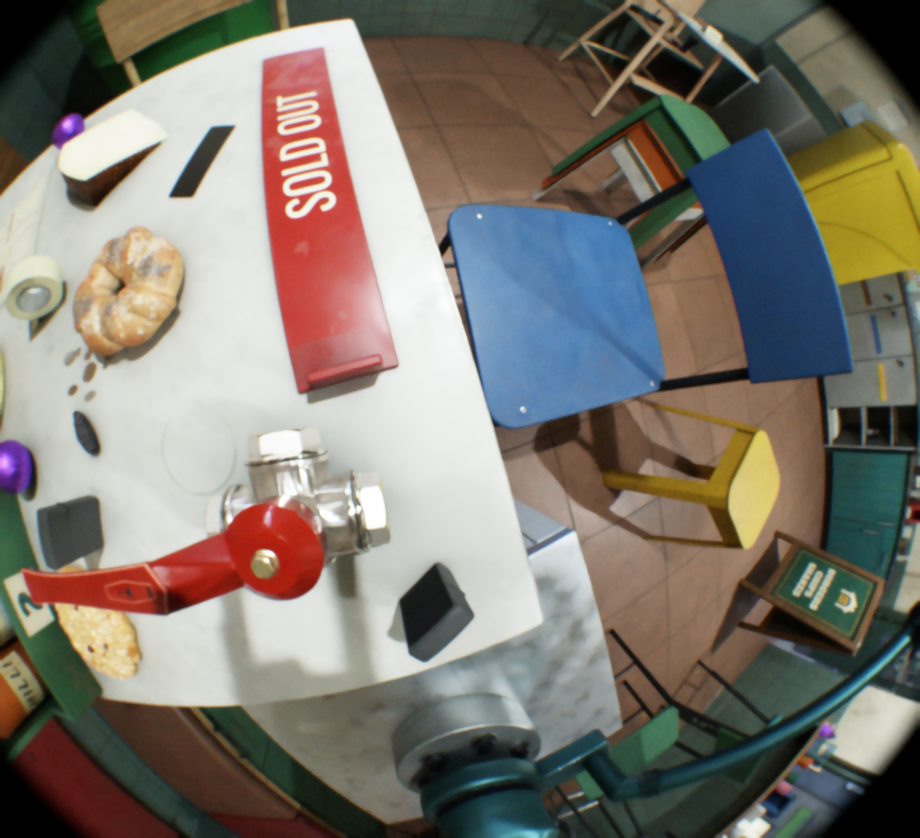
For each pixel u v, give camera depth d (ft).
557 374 1.770
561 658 0.917
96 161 0.378
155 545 0.519
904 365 2.414
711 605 4.071
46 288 0.380
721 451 4.024
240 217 0.569
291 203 0.580
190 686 0.507
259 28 1.398
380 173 0.634
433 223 3.157
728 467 2.312
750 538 2.241
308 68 0.573
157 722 1.109
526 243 1.752
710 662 4.197
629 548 3.609
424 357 0.650
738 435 2.440
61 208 0.417
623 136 2.062
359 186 0.624
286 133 0.571
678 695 4.022
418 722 0.758
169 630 0.510
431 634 0.456
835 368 0.856
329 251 0.598
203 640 0.530
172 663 0.502
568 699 0.928
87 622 0.397
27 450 0.416
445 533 0.653
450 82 3.238
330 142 0.595
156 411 0.531
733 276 1.283
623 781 0.481
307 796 1.697
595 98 3.788
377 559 0.624
